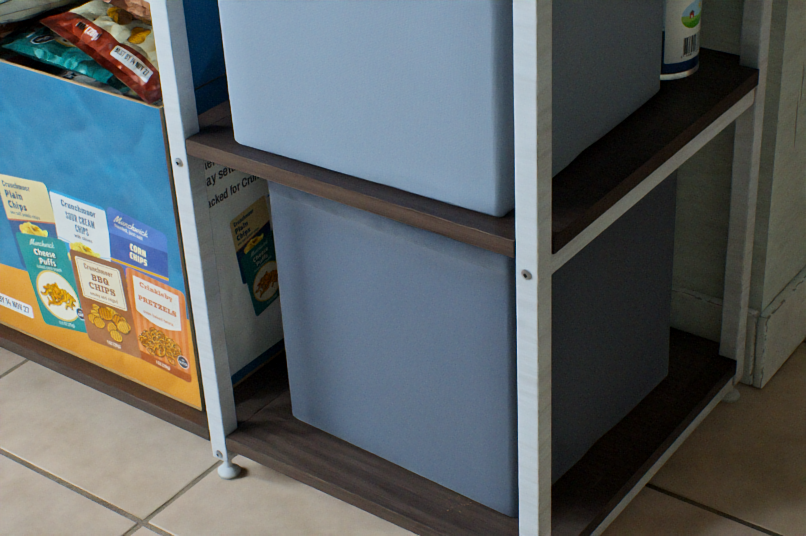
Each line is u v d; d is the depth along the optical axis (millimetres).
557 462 1343
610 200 1170
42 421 1567
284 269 1365
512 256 1114
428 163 1149
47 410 1584
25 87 1415
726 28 1409
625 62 1237
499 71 1075
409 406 1335
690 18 1317
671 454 1437
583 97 1192
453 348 1266
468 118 1105
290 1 1155
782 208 1496
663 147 1226
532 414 1174
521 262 1111
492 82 1079
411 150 1153
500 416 1268
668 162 1249
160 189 1360
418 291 1263
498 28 1058
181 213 1328
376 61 1131
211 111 1325
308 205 1306
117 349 1517
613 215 1189
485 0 1050
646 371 1442
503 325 1218
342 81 1160
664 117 1274
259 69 1208
